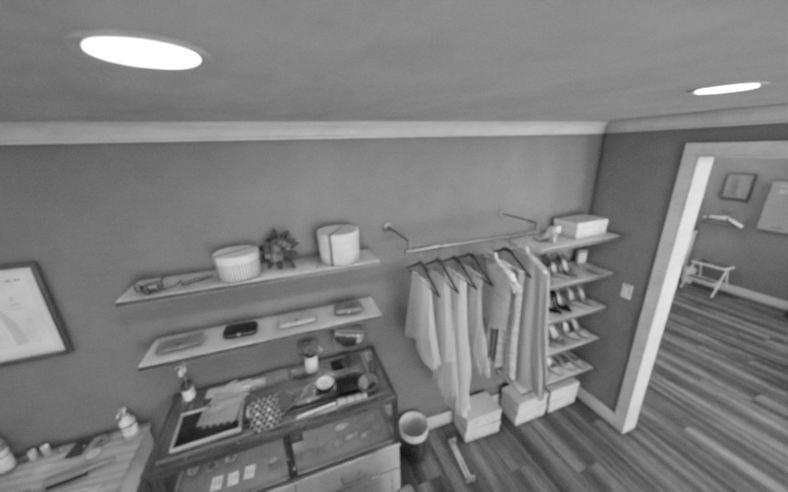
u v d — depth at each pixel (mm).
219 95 776
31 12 310
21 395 1438
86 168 1286
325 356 1959
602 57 542
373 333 2039
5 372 1391
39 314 1363
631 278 2195
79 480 1383
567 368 2539
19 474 1419
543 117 1714
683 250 1960
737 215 4359
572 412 2608
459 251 2094
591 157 2272
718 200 4530
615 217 2246
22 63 471
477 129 1845
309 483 1588
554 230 1989
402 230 1894
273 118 1331
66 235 1327
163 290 1350
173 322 1581
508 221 2169
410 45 446
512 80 710
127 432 1558
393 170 1762
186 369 1673
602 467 2159
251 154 1486
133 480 1478
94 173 1300
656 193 1978
